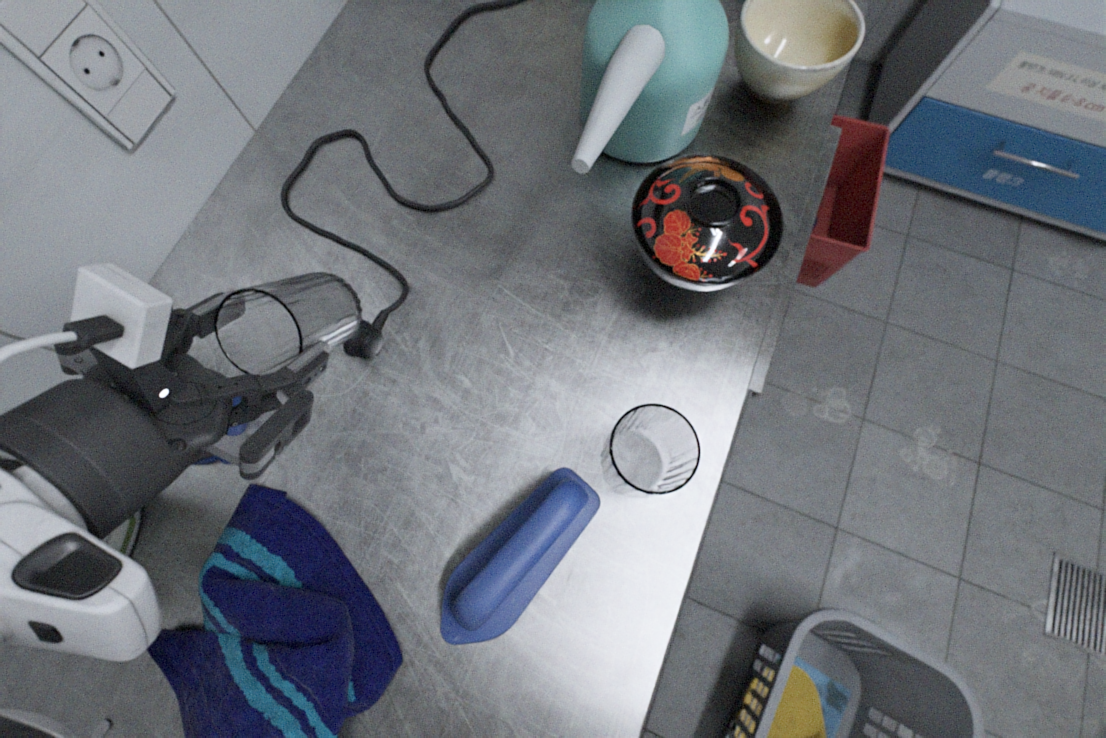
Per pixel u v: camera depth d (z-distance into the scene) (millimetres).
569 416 475
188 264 532
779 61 493
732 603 1240
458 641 389
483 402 481
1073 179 1311
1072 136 1220
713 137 564
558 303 509
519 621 425
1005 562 1253
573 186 550
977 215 1540
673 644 1217
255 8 527
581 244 528
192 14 471
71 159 423
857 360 1414
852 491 1311
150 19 439
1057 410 1360
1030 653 1194
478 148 560
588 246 528
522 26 619
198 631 405
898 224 1537
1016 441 1339
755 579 1255
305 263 529
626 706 405
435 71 601
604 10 458
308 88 598
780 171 549
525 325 503
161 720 409
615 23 447
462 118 580
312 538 443
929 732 995
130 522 440
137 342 234
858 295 1472
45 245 428
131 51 428
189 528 453
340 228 541
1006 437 1343
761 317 500
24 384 453
